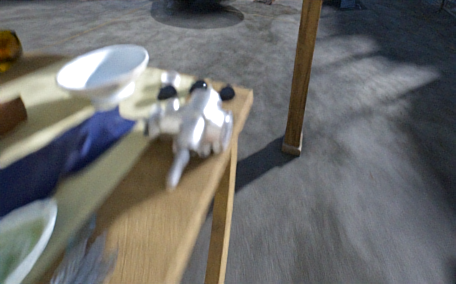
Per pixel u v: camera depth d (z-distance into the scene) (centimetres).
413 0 426.5
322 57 236.1
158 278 38.0
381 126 168.3
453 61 255.3
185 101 59.8
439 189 143.1
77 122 54.1
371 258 116.9
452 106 196.6
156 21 275.7
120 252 39.9
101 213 43.0
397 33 300.8
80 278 38.9
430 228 129.5
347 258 115.0
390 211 129.3
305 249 114.1
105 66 63.0
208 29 267.8
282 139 151.1
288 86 193.9
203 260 110.8
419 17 355.9
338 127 163.1
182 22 278.2
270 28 281.8
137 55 64.5
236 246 112.8
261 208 121.3
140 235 40.6
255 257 111.2
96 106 58.3
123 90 59.9
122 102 59.0
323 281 110.2
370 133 162.1
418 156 154.6
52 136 53.5
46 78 66.8
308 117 167.9
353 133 160.4
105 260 39.5
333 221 121.5
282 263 111.0
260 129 156.0
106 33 246.4
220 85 65.6
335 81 205.1
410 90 205.4
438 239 127.8
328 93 191.1
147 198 43.4
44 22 261.9
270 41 254.7
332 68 221.3
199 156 48.2
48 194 45.7
